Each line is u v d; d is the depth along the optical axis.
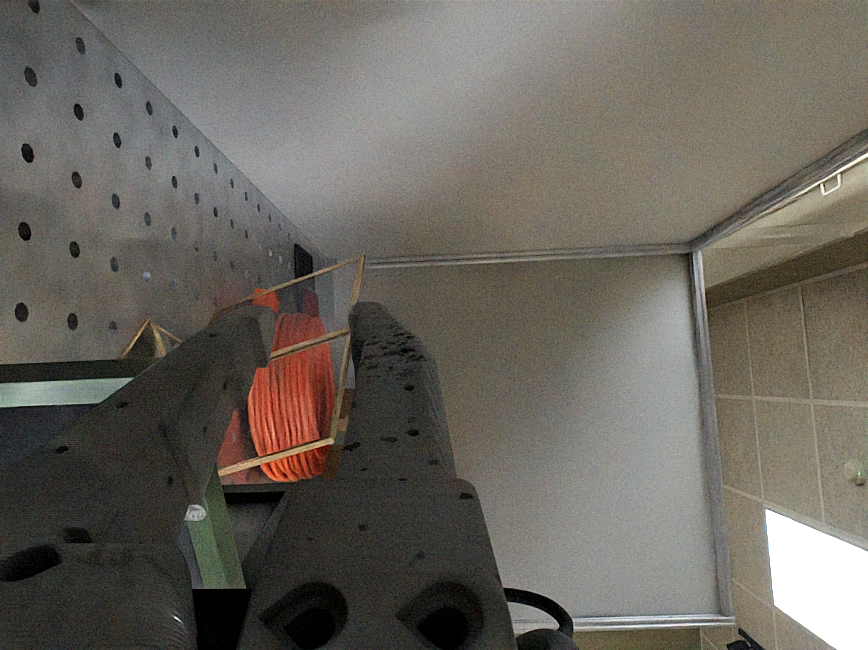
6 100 0.383
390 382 0.090
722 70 0.593
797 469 3.221
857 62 0.589
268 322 0.116
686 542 1.265
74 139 0.451
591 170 0.854
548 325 1.328
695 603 1.251
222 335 0.103
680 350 1.311
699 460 1.283
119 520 0.072
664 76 0.600
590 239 1.256
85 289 0.456
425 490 0.058
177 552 0.053
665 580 1.258
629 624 1.236
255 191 0.862
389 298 1.348
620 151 0.789
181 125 0.633
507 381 1.317
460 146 0.751
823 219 1.649
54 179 0.426
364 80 0.584
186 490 0.091
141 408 0.086
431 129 0.699
